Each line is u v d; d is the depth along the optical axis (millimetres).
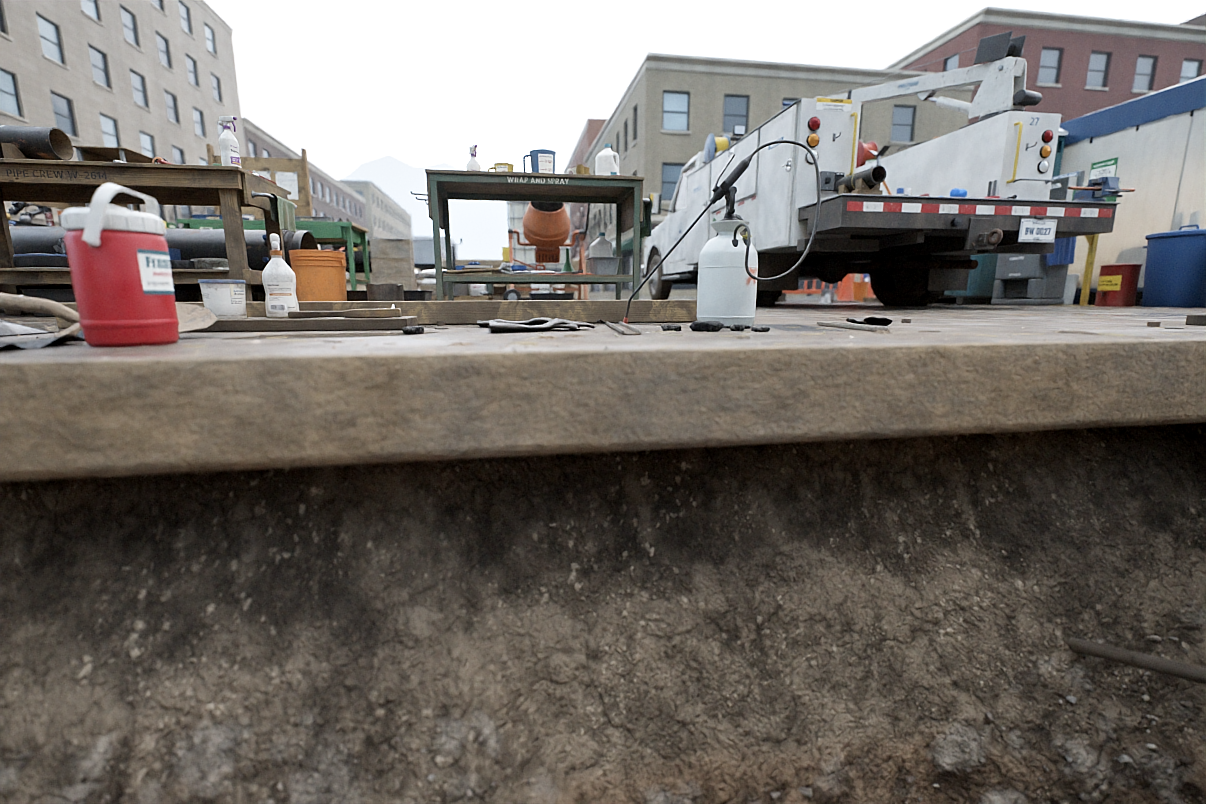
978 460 1512
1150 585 1421
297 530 1196
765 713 1302
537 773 1168
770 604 1371
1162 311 3602
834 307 5167
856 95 6050
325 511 1219
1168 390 1282
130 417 927
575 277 3301
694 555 1368
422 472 1295
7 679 1022
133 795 986
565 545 1327
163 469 951
